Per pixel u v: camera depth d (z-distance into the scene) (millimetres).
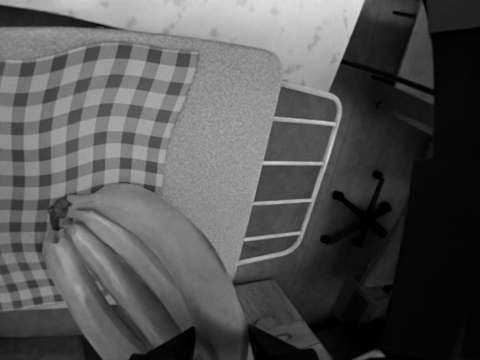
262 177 1626
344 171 1846
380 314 2187
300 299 2278
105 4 418
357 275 2367
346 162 1820
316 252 2087
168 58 345
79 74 314
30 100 303
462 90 62
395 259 1659
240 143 433
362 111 1697
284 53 568
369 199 2067
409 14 1385
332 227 2035
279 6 523
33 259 382
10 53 273
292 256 2004
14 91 291
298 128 1578
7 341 1394
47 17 941
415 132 1970
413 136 1978
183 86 367
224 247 507
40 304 417
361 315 2224
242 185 466
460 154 54
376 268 1613
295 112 1529
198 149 413
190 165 419
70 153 348
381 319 2249
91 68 316
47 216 367
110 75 329
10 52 273
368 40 1504
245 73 391
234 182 458
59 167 349
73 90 319
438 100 64
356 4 575
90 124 343
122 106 349
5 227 349
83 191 374
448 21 75
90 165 364
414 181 54
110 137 360
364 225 1982
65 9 397
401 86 1098
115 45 315
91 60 312
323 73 620
